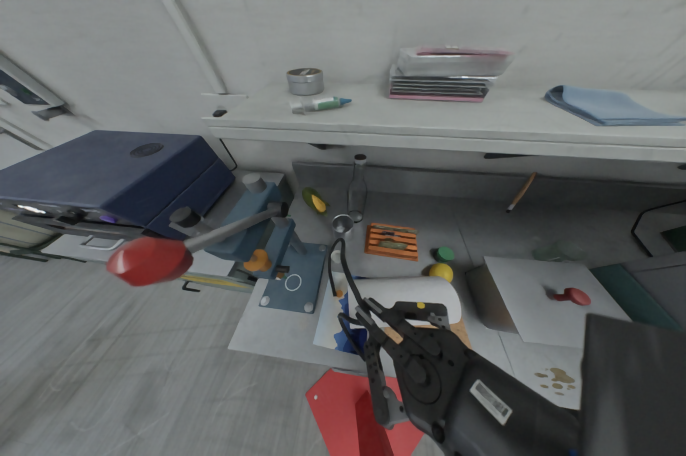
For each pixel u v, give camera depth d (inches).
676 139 6.91
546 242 18.55
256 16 11.56
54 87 17.80
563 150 7.88
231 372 36.29
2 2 12.54
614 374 2.20
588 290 11.87
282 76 14.41
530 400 3.46
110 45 14.01
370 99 11.58
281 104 11.16
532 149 8.02
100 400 33.88
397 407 4.81
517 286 12.10
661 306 10.96
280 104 11.16
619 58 11.18
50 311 44.21
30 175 12.85
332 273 16.59
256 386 34.89
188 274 17.92
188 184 16.11
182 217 4.90
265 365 36.95
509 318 11.08
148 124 20.39
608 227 19.71
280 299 14.69
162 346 39.27
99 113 19.90
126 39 13.54
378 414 4.64
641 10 9.53
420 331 5.88
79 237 16.95
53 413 32.84
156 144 15.63
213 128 9.19
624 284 12.50
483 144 8.10
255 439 30.55
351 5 10.65
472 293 15.09
